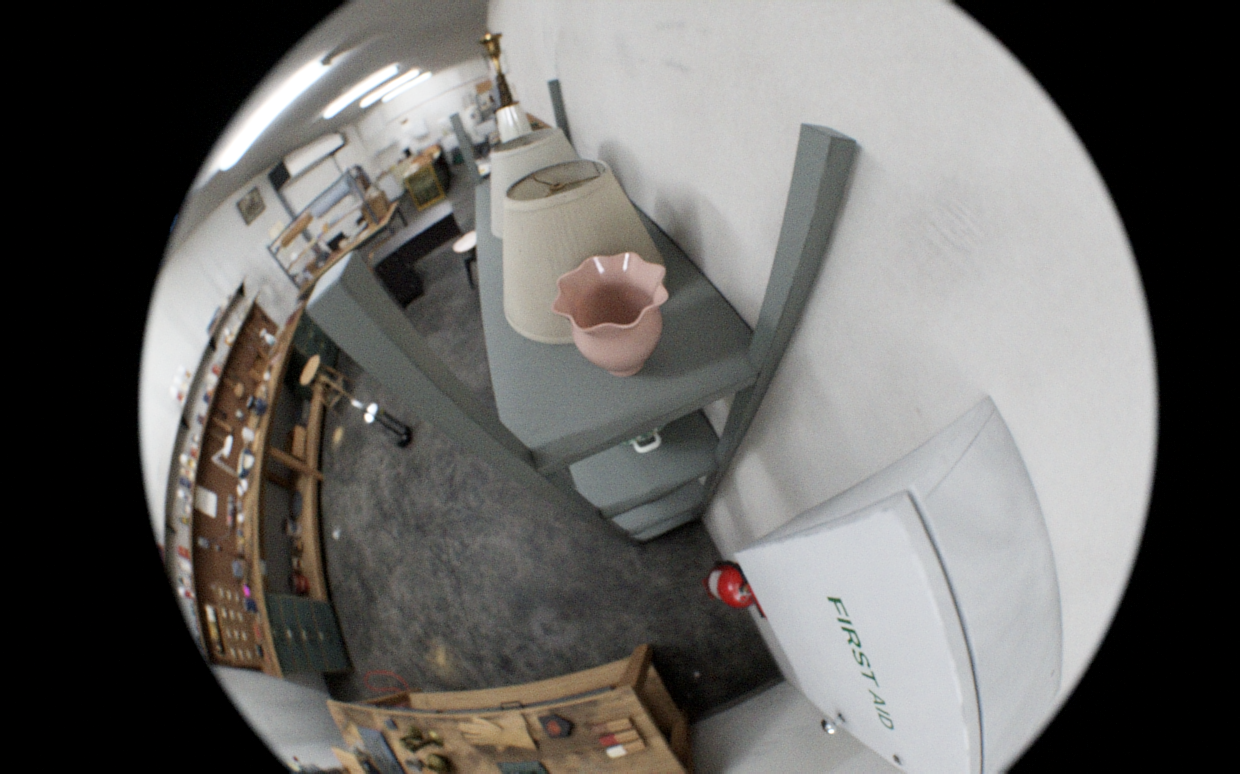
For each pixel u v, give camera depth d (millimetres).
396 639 1417
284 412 1995
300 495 1726
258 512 1015
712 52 200
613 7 229
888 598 138
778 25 113
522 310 467
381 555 1718
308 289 2410
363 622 1439
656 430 753
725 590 822
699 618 1535
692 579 1643
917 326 201
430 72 2874
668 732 1091
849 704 213
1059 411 80
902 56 60
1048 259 59
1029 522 97
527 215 351
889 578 135
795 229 246
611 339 347
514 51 977
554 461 403
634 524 1276
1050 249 54
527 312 464
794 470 530
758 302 433
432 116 4429
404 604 1557
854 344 289
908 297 198
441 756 507
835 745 514
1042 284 72
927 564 108
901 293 204
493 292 565
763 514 765
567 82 619
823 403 384
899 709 119
